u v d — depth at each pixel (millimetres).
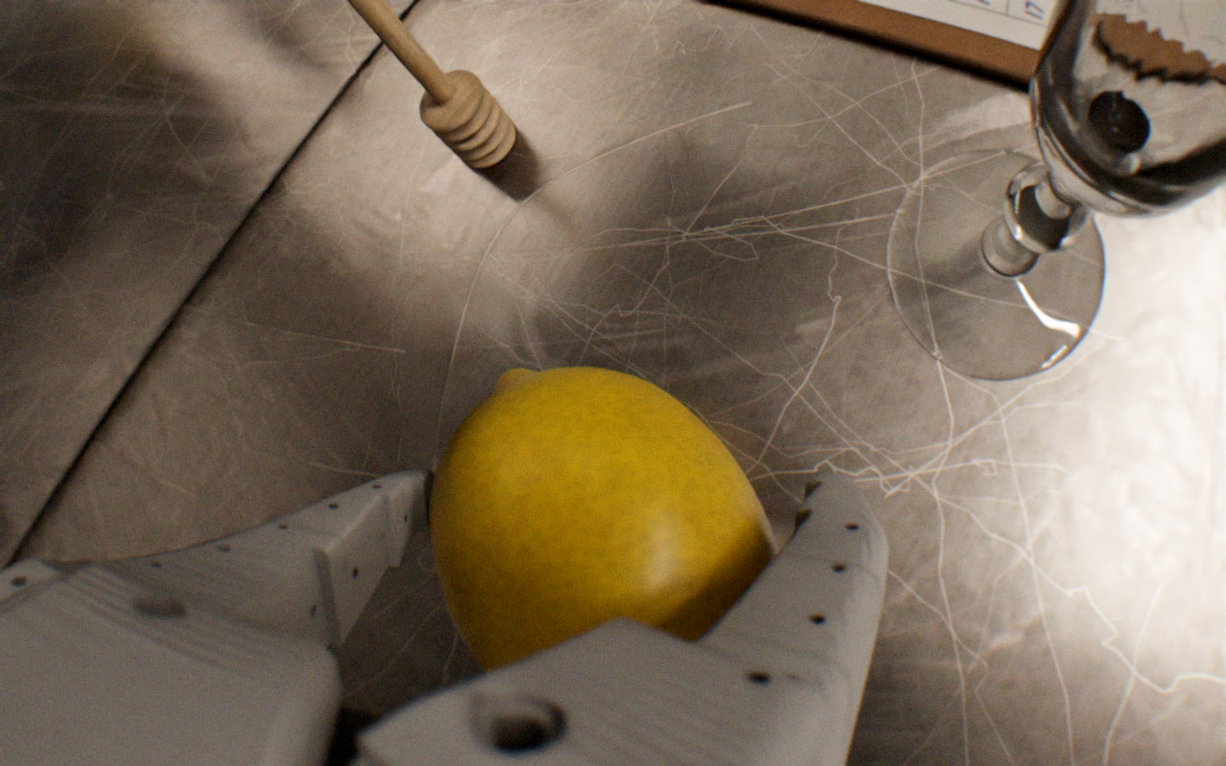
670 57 159
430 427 119
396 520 68
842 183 113
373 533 63
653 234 128
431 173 172
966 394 72
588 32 180
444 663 77
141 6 152
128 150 157
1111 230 71
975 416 69
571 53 178
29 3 126
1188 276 55
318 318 154
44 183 137
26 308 135
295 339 153
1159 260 61
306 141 211
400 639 83
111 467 144
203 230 182
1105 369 58
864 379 85
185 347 169
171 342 173
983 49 108
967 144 101
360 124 202
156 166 165
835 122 122
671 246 124
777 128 129
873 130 116
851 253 102
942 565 55
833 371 89
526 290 133
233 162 186
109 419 160
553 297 129
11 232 130
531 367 119
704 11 164
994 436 64
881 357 86
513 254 142
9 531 125
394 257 158
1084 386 59
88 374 153
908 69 120
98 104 147
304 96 203
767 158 126
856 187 110
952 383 75
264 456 129
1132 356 56
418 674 76
